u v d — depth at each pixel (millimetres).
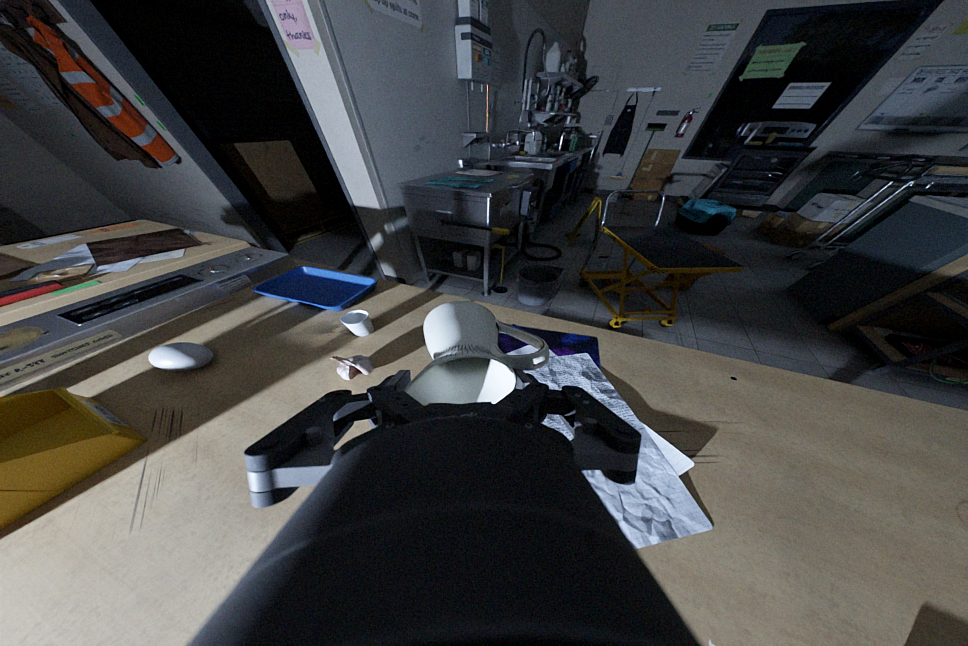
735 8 2923
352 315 506
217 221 2341
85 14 1260
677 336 1667
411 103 1442
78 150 2213
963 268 1275
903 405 409
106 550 257
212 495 296
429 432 56
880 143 3310
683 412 392
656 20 3169
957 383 1401
